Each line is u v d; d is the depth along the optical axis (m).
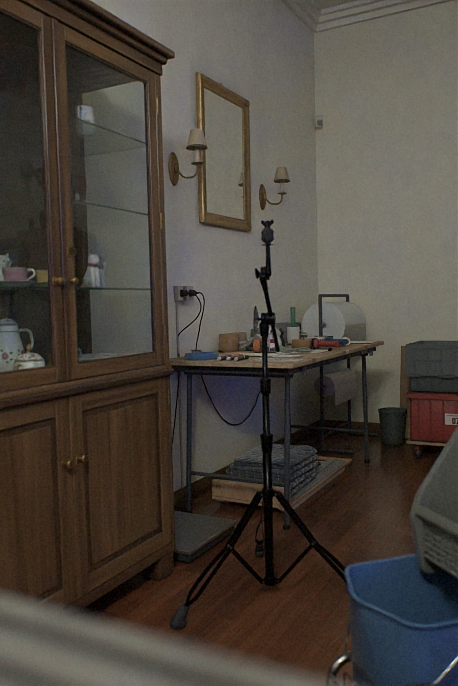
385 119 4.692
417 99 4.577
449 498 1.485
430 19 4.500
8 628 0.279
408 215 4.660
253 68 3.982
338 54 4.826
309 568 2.443
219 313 3.614
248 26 3.917
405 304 4.712
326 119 4.902
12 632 0.276
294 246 4.588
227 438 3.707
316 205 4.979
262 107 4.101
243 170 3.832
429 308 4.633
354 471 3.815
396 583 1.507
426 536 1.464
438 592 1.541
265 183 4.148
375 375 4.853
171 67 3.167
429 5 4.485
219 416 3.621
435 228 4.577
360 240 4.839
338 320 4.287
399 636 1.229
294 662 1.808
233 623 2.038
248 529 2.882
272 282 4.254
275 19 4.272
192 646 1.907
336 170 4.892
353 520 2.965
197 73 3.345
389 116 4.677
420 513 1.442
